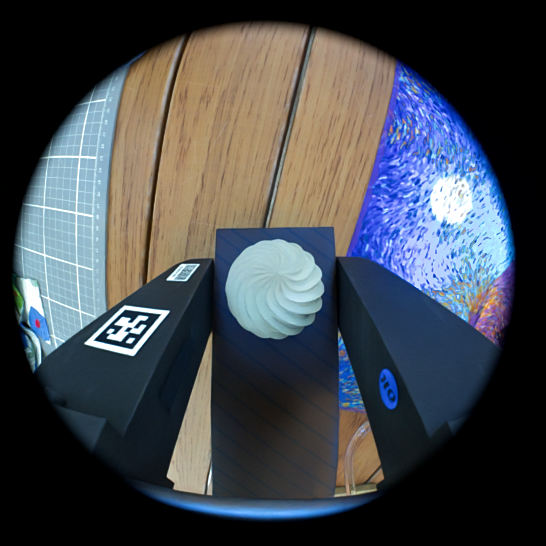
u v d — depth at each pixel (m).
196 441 0.234
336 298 0.088
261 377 0.085
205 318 0.084
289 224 0.161
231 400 0.084
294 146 0.148
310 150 0.147
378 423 0.051
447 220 0.144
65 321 0.213
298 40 0.128
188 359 0.065
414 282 0.159
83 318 0.208
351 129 0.140
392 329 0.055
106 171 0.166
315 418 0.081
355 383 0.187
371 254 0.158
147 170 0.165
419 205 0.145
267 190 0.158
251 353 0.087
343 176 0.148
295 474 0.078
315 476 0.077
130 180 0.168
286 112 0.143
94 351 0.051
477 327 0.160
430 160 0.136
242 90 0.142
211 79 0.142
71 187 0.174
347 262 0.088
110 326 0.059
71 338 0.055
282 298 0.068
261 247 0.076
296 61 0.132
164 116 0.156
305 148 0.147
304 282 0.071
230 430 0.082
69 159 0.167
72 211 0.179
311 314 0.079
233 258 0.093
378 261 0.159
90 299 0.200
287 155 0.150
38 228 0.190
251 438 0.081
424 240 0.150
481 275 0.150
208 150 0.155
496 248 0.143
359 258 0.091
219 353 0.087
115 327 0.058
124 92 0.151
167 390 0.051
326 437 0.079
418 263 0.155
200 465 0.247
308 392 0.083
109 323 0.060
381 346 0.053
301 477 0.077
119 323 0.060
